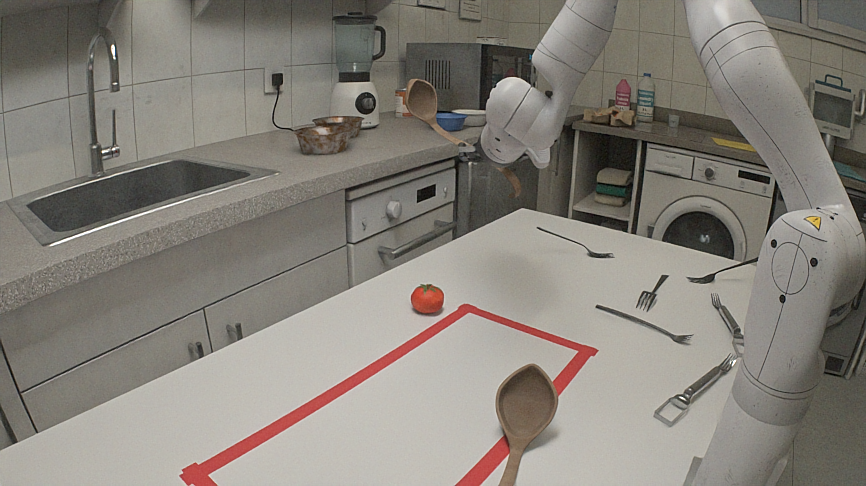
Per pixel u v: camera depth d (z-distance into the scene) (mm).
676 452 545
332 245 1136
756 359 379
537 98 624
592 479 519
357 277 1215
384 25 1961
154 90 1215
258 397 650
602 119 2099
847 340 1656
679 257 1156
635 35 2458
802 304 328
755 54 372
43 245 623
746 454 387
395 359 756
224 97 1428
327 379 701
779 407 359
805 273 323
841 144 1942
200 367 702
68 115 1006
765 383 367
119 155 1095
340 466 541
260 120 1570
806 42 1905
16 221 738
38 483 415
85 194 998
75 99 1012
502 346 795
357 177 1098
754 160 1748
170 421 579
